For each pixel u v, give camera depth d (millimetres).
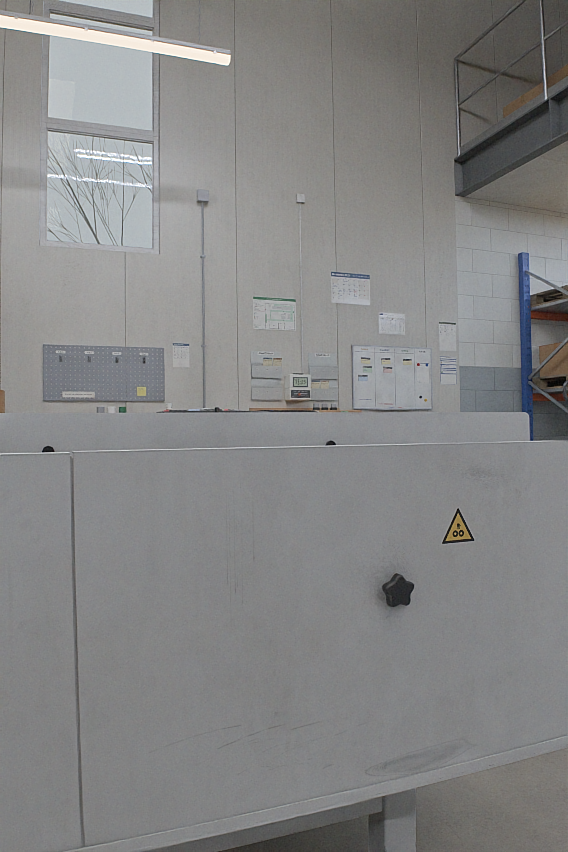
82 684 756
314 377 6107
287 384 5948
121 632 774
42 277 5275
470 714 953
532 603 996
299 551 857
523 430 1105
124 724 773
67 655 751
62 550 751
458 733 945
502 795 1409
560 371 6688
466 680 950
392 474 909
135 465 782
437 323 6634
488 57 6933
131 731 776
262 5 5992
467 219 6789
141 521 784
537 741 998
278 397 5974
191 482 807
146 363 5554
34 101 5258
